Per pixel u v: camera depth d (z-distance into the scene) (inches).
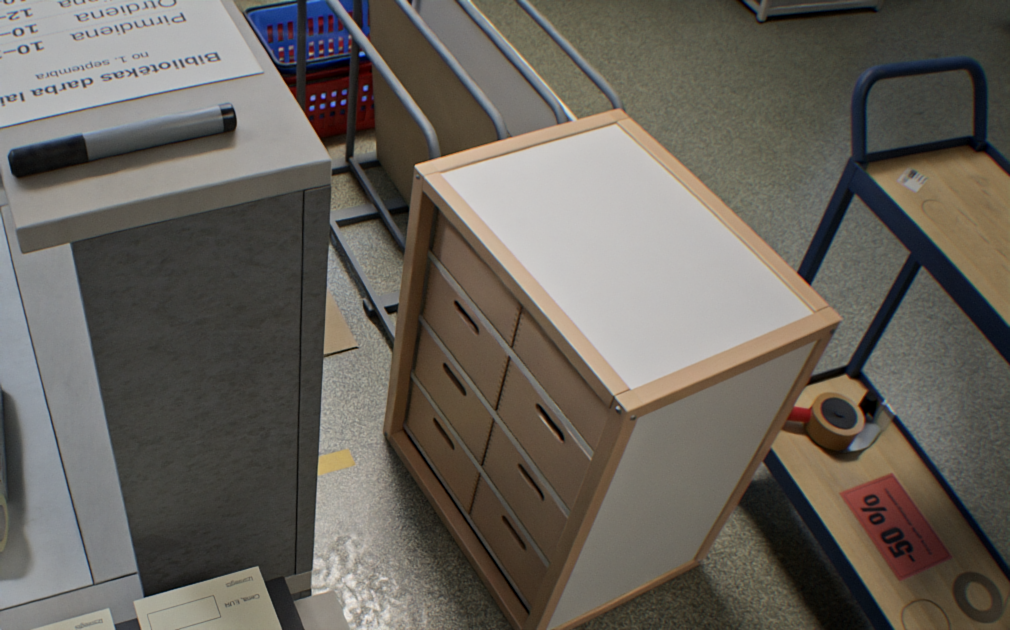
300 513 35.47
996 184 59.45
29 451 42.30
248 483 33.19
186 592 33.08
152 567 35.26
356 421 88.34
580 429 60.80
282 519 35.48
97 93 25.70
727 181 107.84
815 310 57.76
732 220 62.42
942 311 96.23
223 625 32.37
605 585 73.16
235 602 32.85
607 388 54.31
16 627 37.53
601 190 64.37
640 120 114.32
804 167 109.75
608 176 65.23
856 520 72.18
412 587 78.76
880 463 75.25
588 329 57.08
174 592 33.08
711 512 72.14
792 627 75.80
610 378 54.61
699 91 118.29
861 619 75.96
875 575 69.35
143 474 31.11
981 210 57.76
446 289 70.52
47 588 38.50
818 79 121.04
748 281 59.45
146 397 28.49
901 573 69.32
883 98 119.14
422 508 83.01
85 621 32.49
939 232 56.34
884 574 69.37
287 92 25.64
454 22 88.31
